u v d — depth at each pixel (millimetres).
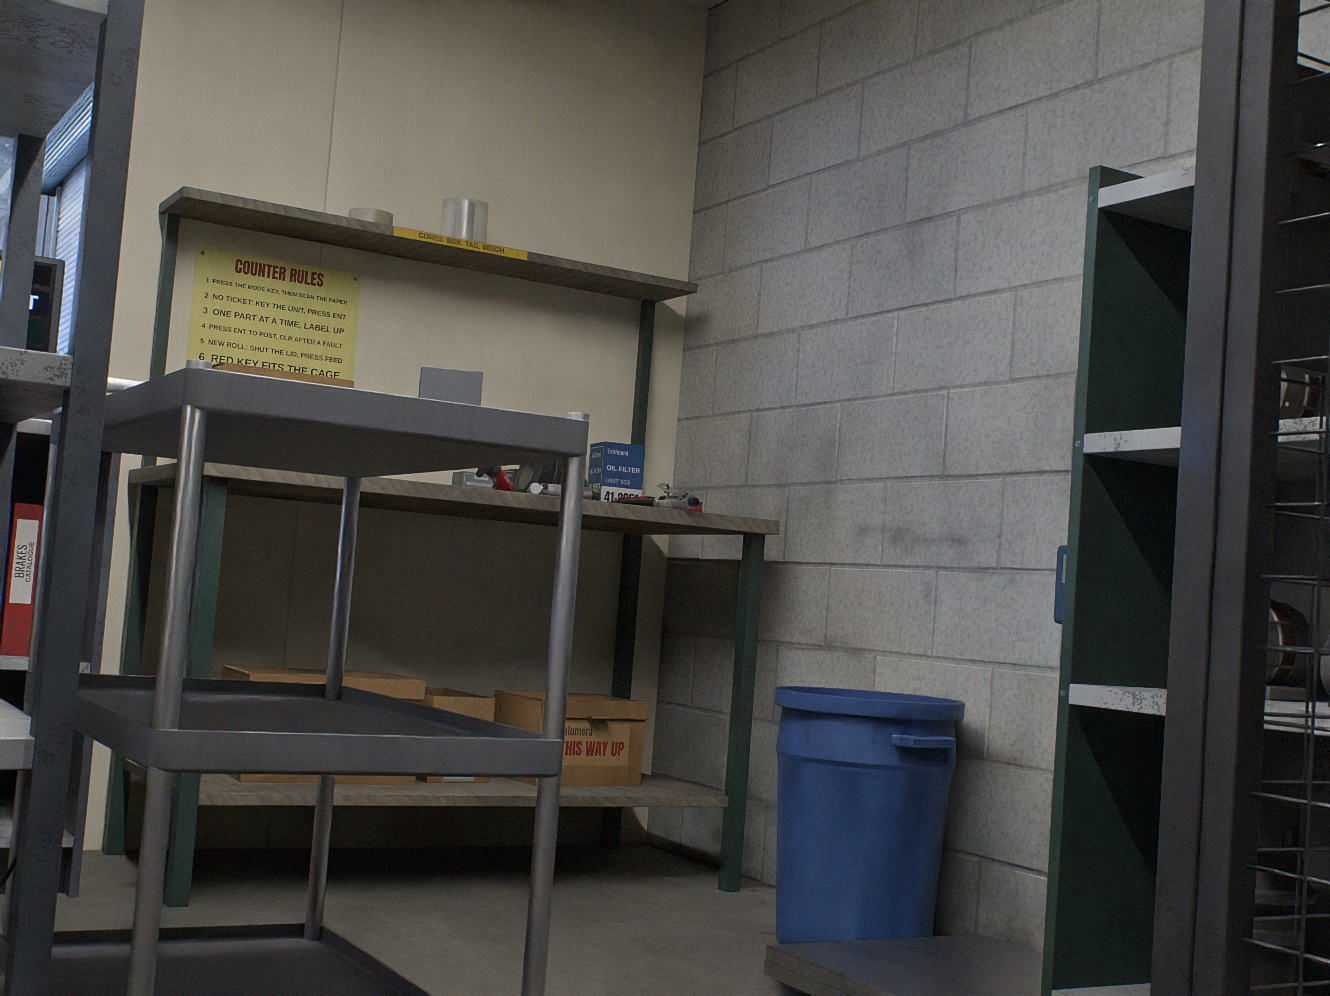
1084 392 2628
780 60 4371
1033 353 3406
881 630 3756
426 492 3518
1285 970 2441
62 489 1623
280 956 2265
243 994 2047
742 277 4429
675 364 4656
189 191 3733
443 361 4300
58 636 1618
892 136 3906
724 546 4376
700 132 4707
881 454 3820
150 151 3931
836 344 4021
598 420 4528
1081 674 2607
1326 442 1100
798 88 4281
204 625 3305
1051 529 3310
